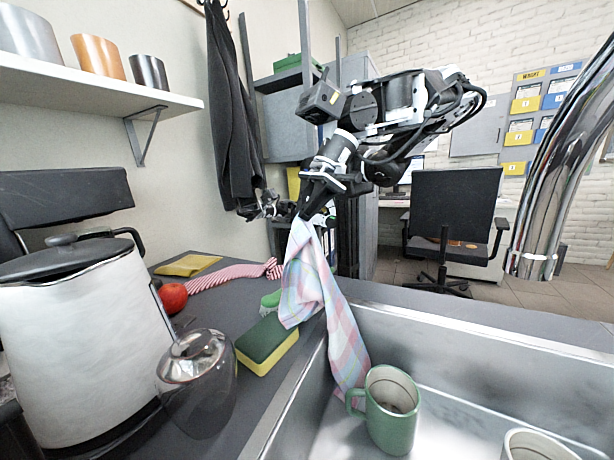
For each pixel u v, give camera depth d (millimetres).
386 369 380
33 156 517
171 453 241
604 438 316
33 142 515
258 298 506
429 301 444
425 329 394
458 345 375
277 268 628
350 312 417
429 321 389
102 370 228
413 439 332
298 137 1122
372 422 341
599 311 1540
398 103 351
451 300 441
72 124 570
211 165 959
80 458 229
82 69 476
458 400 402
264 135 1273
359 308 447
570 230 2098
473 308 414
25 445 157
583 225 2049
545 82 1887
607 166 1878
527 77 1925
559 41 1799
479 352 362
